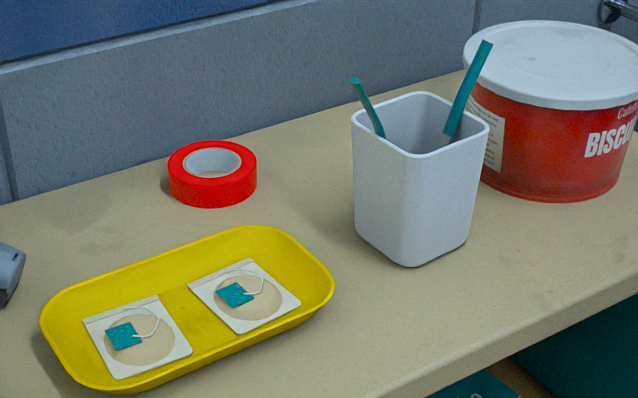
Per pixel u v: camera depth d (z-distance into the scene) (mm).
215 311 571
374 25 802
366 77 825
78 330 556
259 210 676
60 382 529
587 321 875
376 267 621
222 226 659
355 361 546
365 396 523
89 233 650
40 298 591
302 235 651
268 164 730
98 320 563
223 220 665
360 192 622
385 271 618
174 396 521
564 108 636
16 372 536
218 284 593
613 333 850
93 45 672
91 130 698
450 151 576
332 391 525
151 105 717
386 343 559
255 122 780
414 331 568
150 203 683
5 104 652
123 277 584
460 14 852
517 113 656
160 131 732
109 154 717
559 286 606
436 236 612
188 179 674
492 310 586
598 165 676
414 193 580
